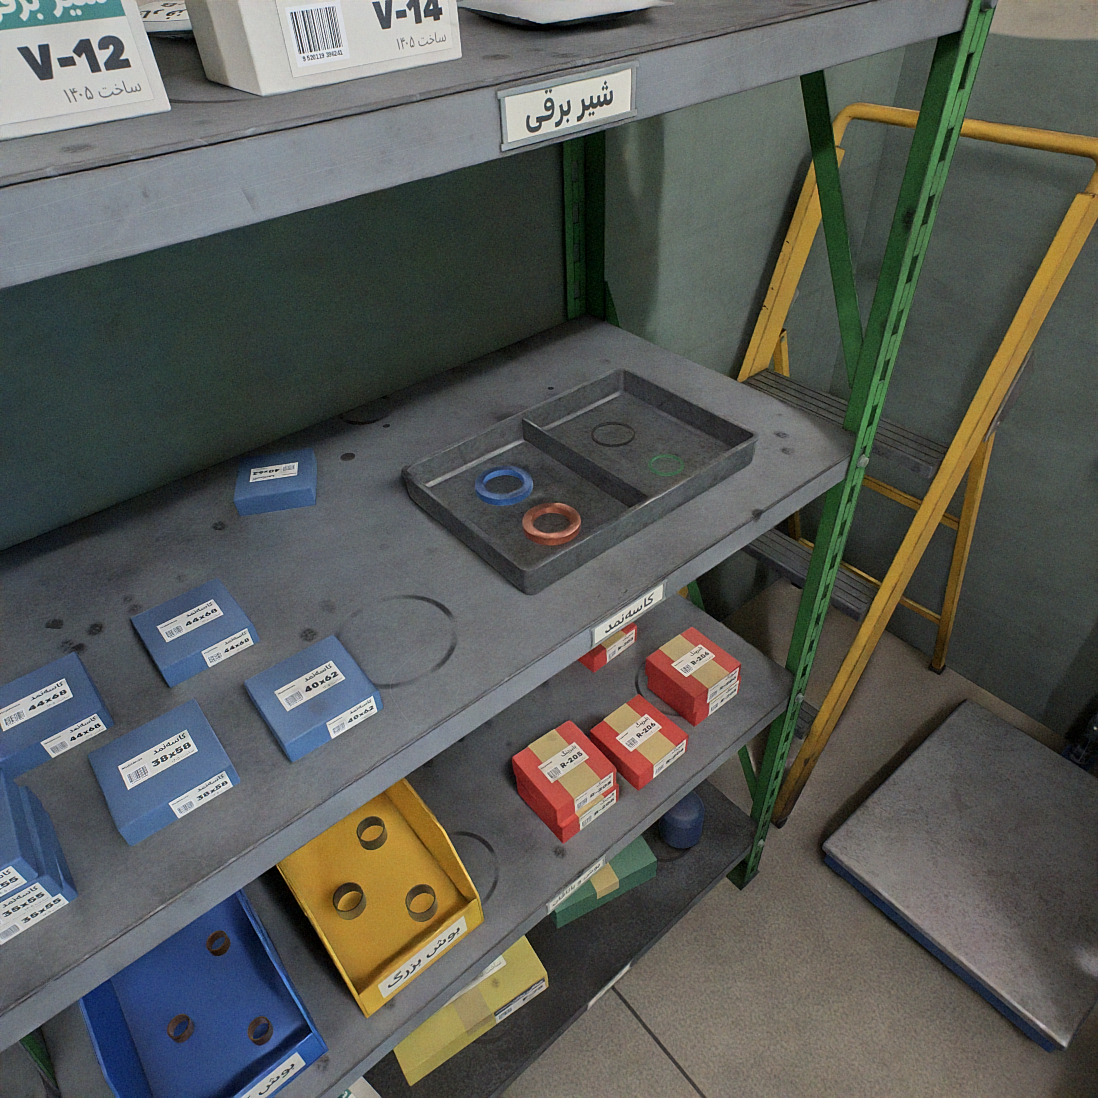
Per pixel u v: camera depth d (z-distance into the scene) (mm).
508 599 671
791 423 860
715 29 428
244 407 852
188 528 766
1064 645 1547
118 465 796
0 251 273
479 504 768
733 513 746
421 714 582
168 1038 786
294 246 802
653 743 985
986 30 588
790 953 1342
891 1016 1265
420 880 895
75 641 656
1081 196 973
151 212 296
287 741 543
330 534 749
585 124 400
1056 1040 1162
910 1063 1216
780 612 1947
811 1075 1209
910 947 1342
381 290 890
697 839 1330
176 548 743
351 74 364
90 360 733
